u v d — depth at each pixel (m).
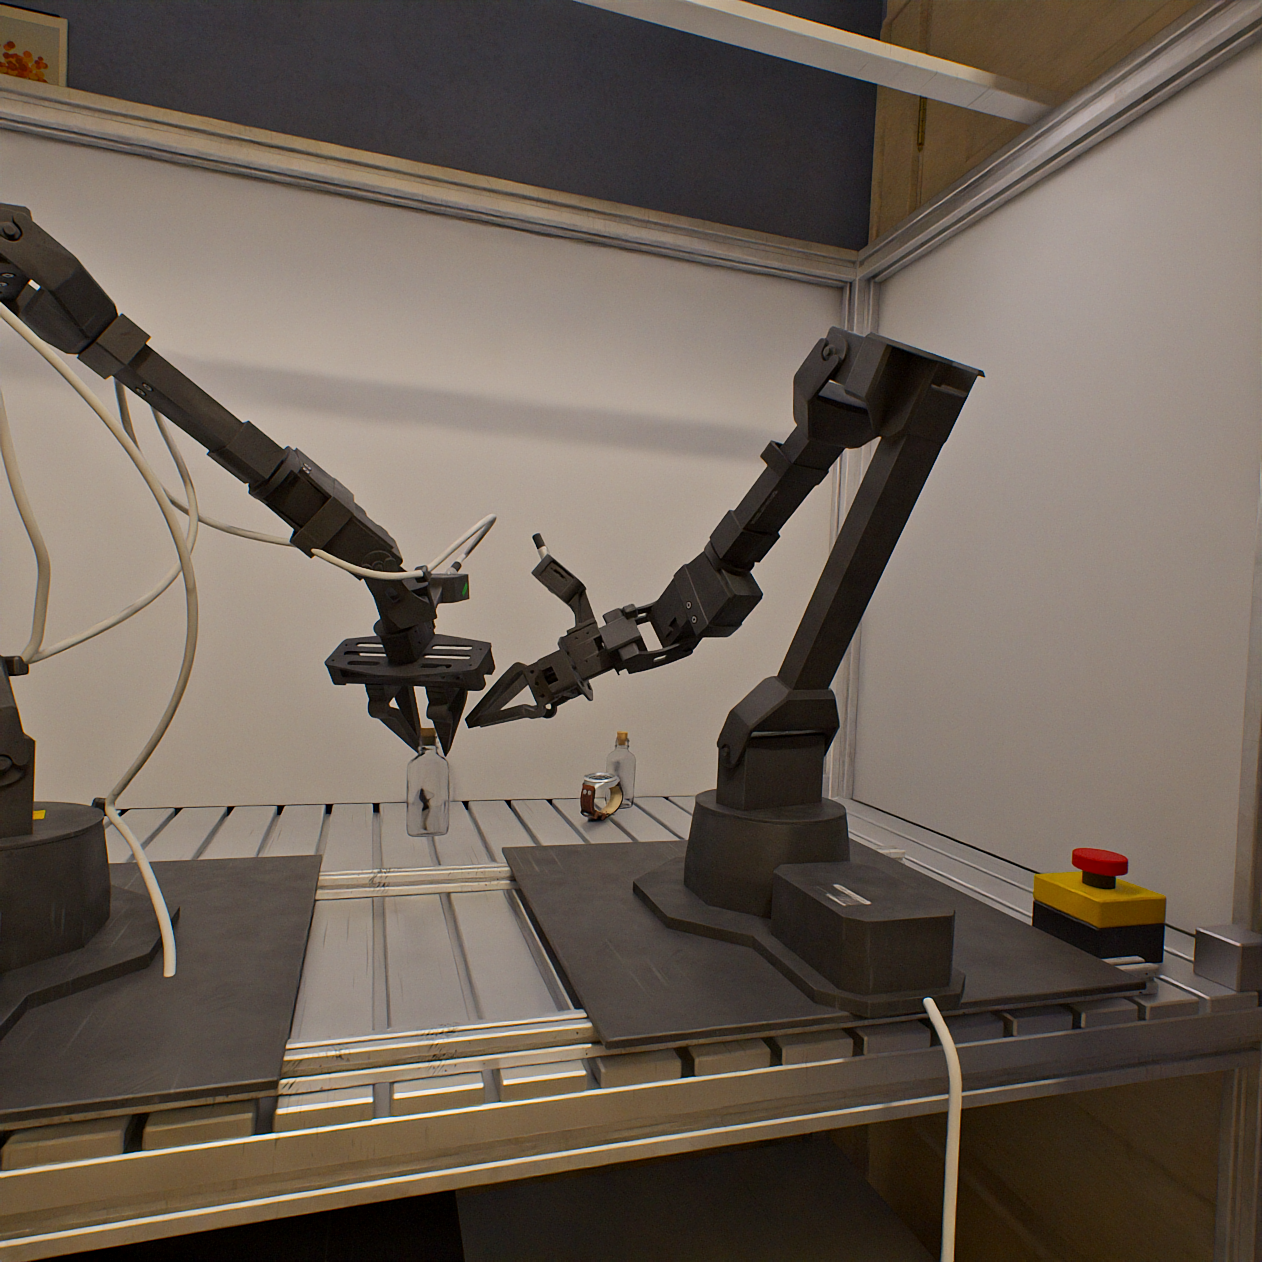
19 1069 0.403
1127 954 0.658
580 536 1.154
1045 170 0.922
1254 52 0.719
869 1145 1.413
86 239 0.967
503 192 1.070
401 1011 0.529
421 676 0.725
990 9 1.236
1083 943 0.662
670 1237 1.042
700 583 0.741
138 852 0.563
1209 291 0.747
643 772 1.195
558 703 0.831
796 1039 0.517
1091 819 0.844
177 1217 0.419
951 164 1.298
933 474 1.101
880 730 1.193
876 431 0.575
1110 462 0.838
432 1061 0.457
